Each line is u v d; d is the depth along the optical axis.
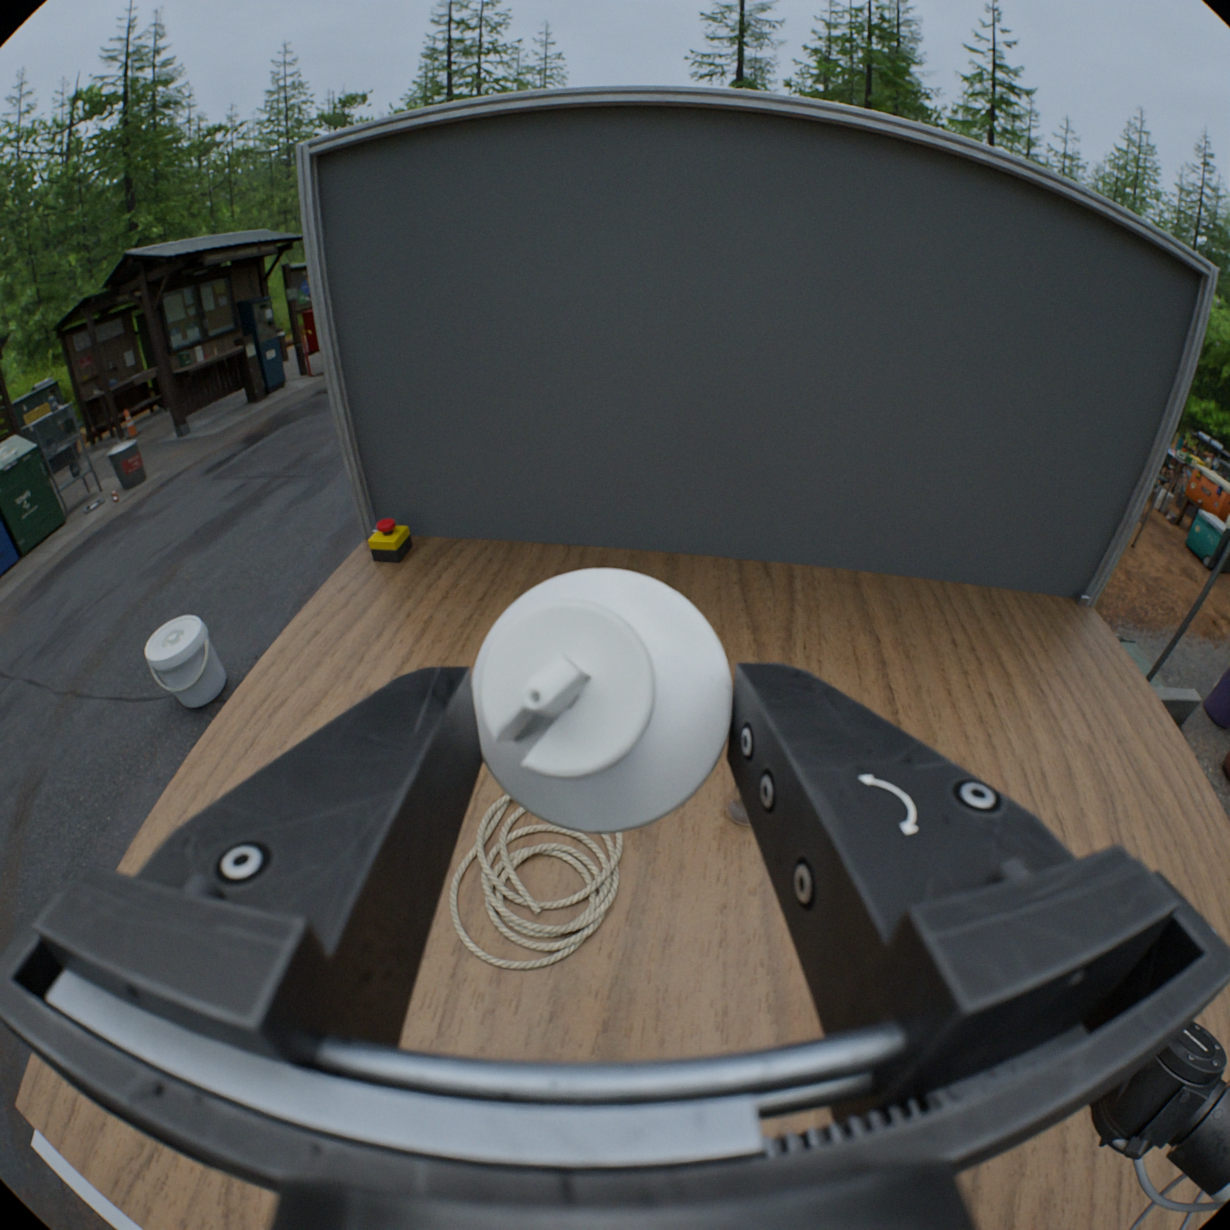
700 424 0.901
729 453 0.929
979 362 0.737
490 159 0.633
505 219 0.701
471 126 0.595
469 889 0.521
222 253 4.403
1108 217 0.489
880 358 0.774
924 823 0.060
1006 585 1.011
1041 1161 0.220
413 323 0.825
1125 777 0.594
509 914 0.487
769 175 0.614
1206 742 1.615
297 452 4.249
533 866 0.549
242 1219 0.176
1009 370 0.731
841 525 0.988
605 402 0.896
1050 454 0.807
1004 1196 0.204
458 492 1.045
